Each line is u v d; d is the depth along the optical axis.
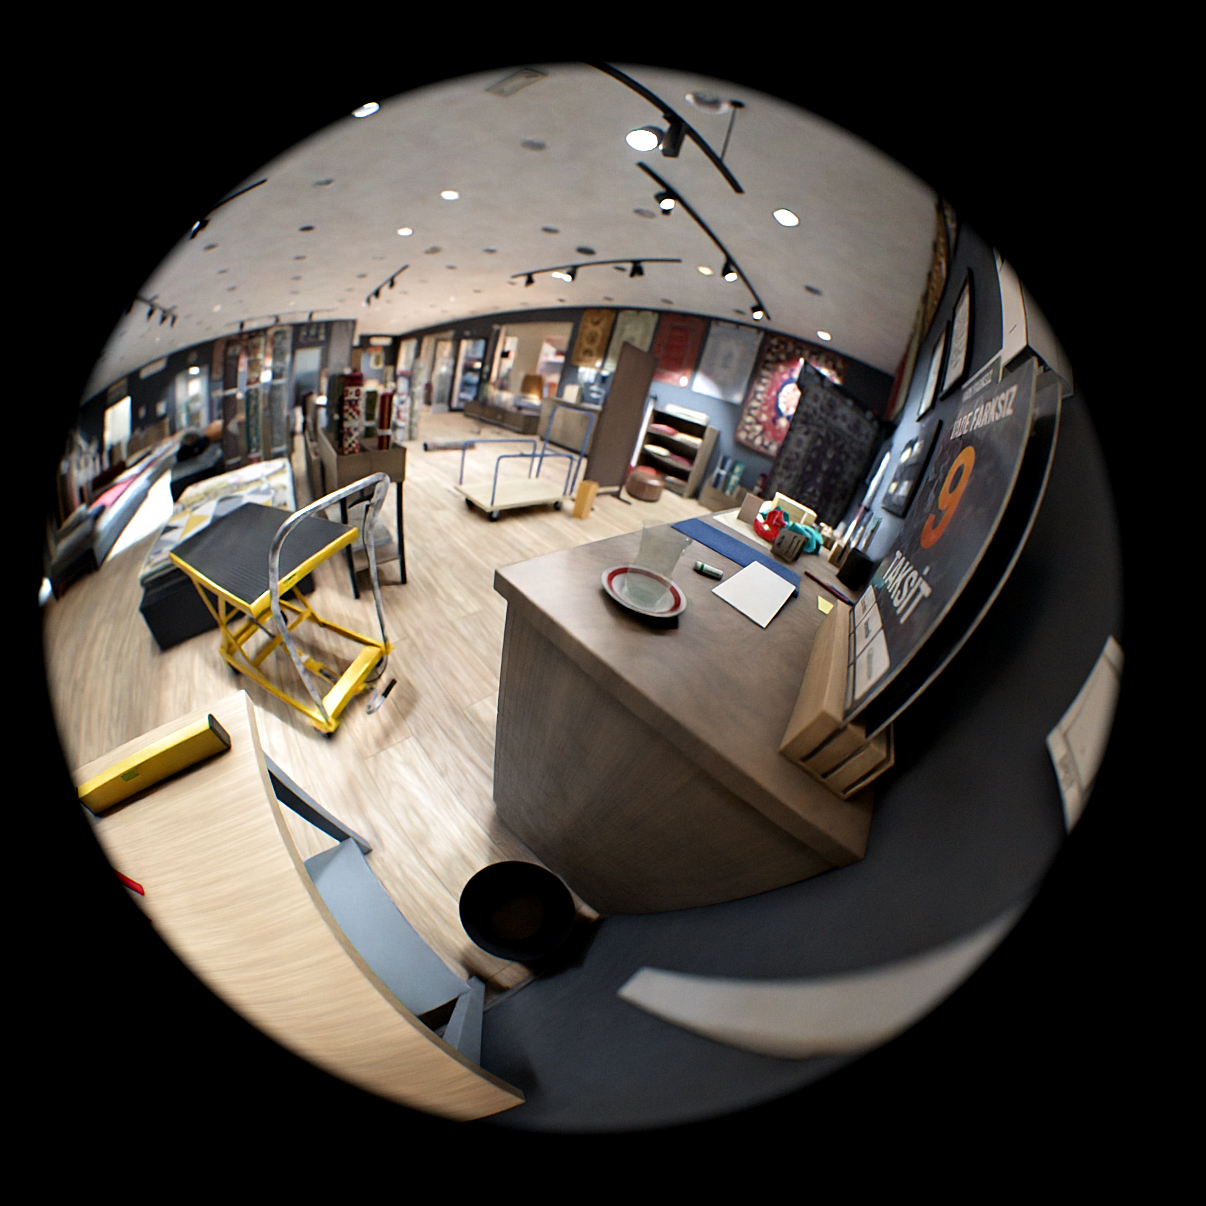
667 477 4.775
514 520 2.656
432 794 0.883
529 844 0.788
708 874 0.313
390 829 0.739
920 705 0.239
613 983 0.269
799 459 1.613
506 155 0.646
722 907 0.303
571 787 0.463
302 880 0.163
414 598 1.616
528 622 0.392
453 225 1.706
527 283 3.398
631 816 0.381
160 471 1.916
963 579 0.125
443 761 0.990
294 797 0.366
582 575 0.434
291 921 0.116
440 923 0.552
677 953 0.262
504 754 0.611
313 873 0.421
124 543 0.884
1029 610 0.096
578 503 2.912
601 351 5.014
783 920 0.182
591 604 0.386
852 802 0.214
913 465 0.658
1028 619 0.096
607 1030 0.146
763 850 0.246
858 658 0.272
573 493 3.587
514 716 0.509
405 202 1.054
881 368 2.292
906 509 0.632
